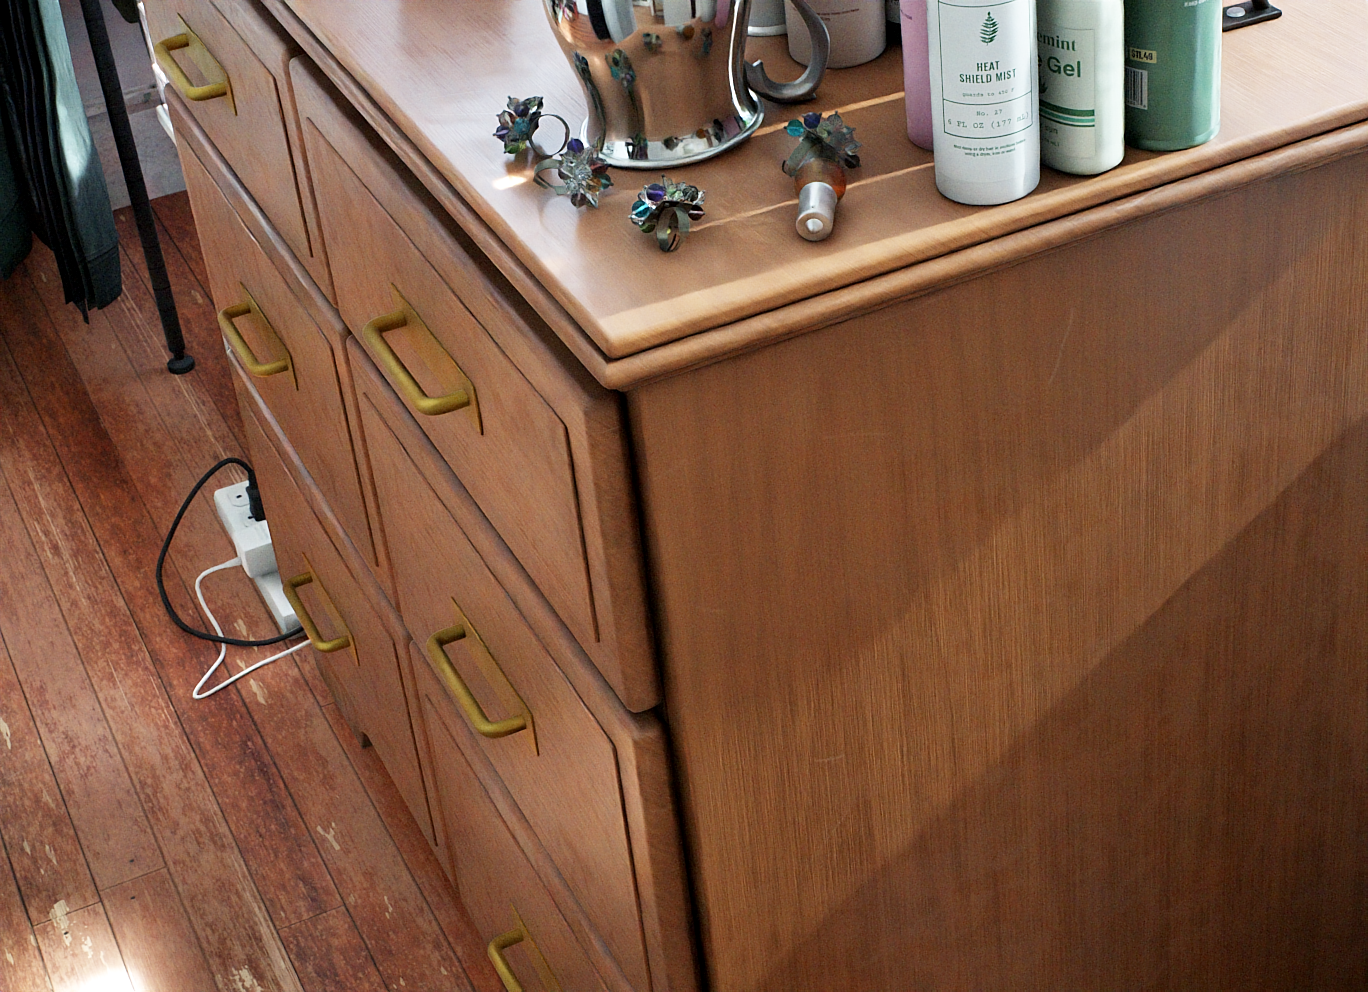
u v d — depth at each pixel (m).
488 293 1.118
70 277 2.458
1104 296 1.097
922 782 1.197
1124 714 1.236
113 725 2.119
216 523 2.371
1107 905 1.302
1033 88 1.019
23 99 2.433
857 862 1.205
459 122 1.167
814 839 1.185
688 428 1.034
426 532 1.411
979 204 1.039
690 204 1.036
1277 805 1.322
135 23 2.900
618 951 1.296
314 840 1.964
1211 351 1.141
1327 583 1.253
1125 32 1.028
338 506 1.668
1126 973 1.337
